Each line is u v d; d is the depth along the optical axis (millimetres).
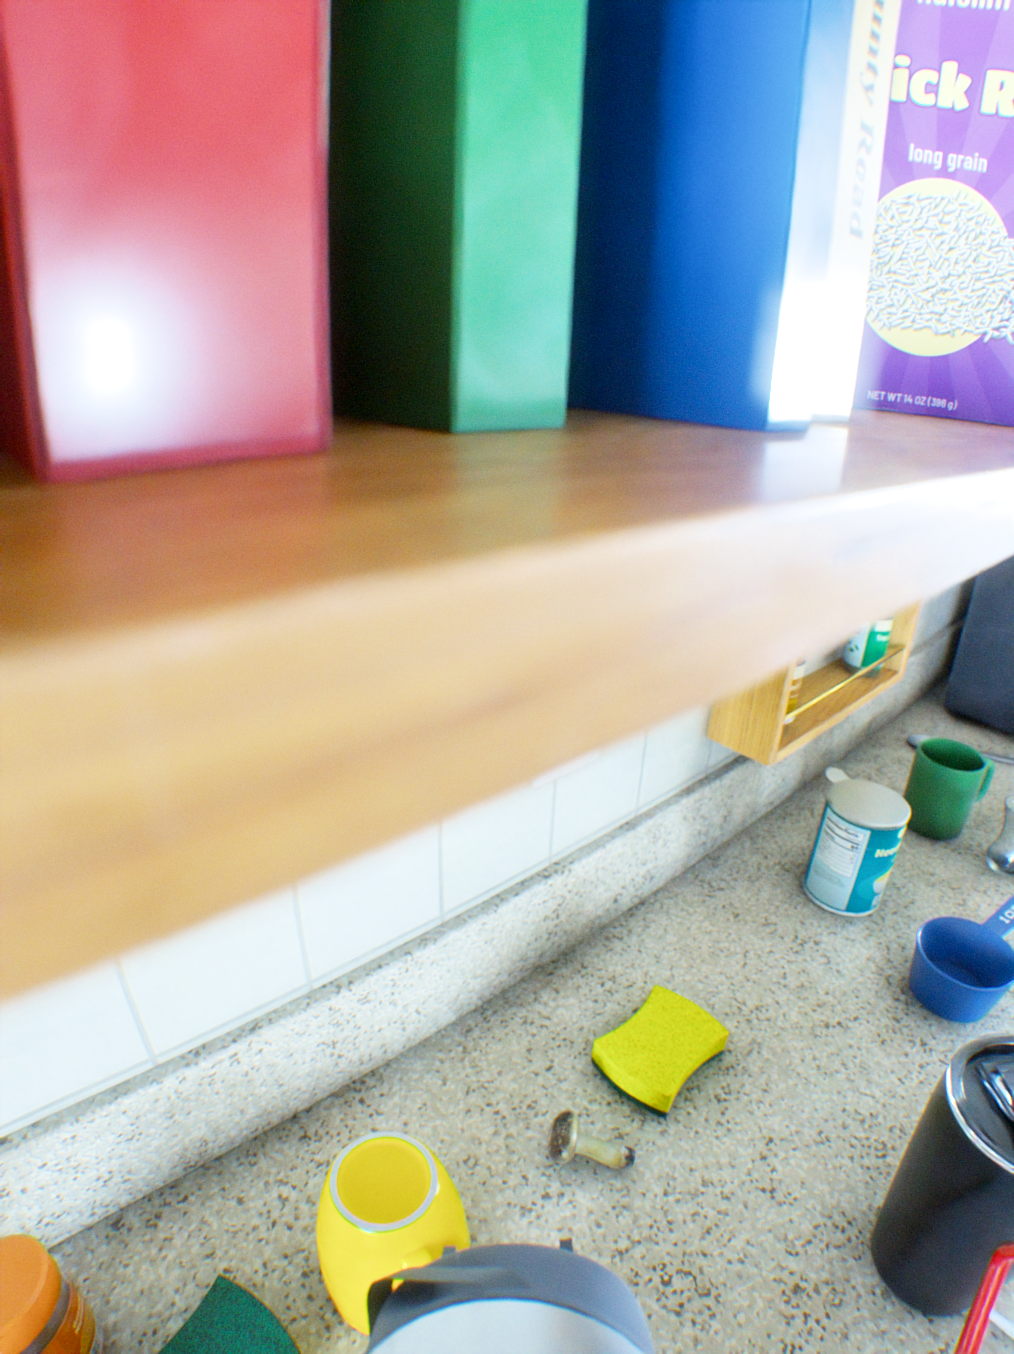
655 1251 384
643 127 136
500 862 538
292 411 81
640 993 580
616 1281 165
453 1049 524
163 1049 385
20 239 56
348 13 103
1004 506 108
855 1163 432
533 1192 420
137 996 363
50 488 65
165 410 71
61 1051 339
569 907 601
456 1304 129
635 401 158
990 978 565
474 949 532
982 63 243
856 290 178
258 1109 435
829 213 130
